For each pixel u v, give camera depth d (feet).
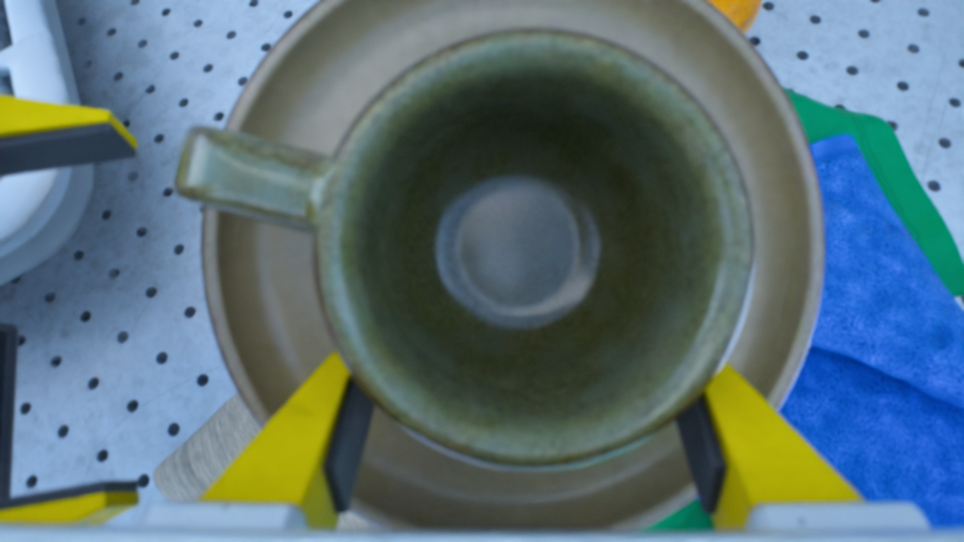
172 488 0.862
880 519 0.236
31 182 0.799
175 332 0.976
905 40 1.028
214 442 0.870
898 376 0.752
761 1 0.997
